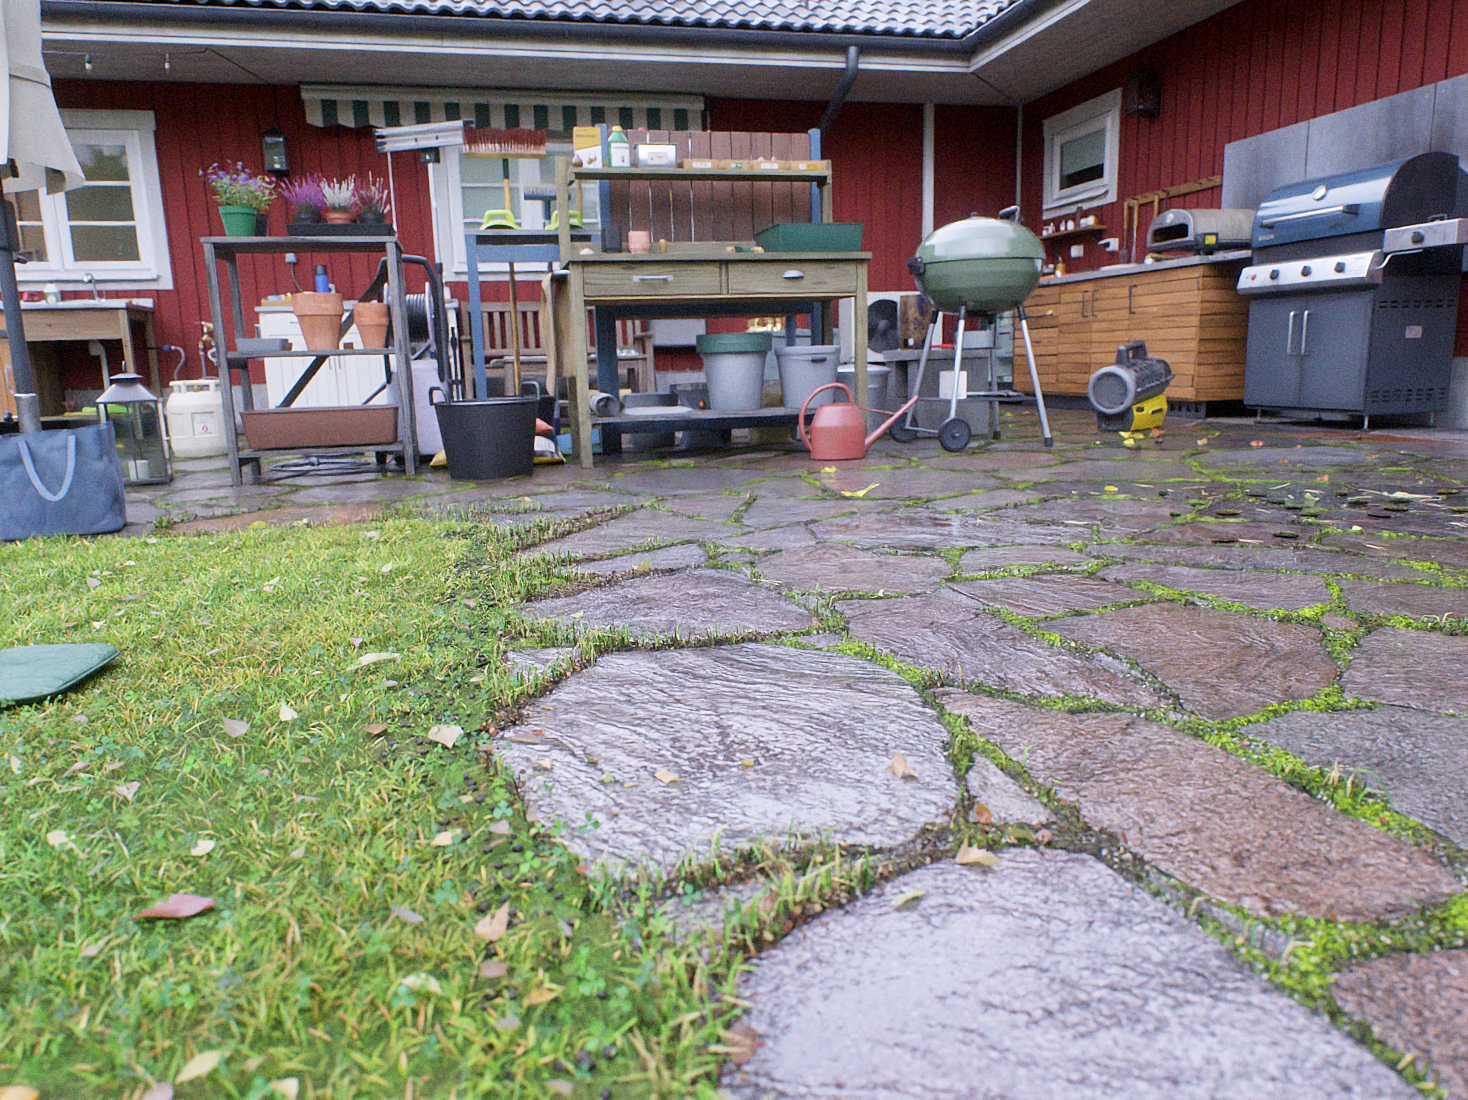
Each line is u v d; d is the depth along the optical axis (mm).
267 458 5036
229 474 4319
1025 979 697
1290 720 1164
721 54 6922
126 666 1515
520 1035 657
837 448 4139
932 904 794
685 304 4725
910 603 1762
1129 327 6250
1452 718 1155
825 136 8132
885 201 8351
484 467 3833
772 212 4761
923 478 3487
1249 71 6008
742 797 999
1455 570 1878
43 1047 654
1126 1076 601
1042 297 7182
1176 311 5820
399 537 2551
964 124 8383
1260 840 883
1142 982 689
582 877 841
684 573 2050
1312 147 5568
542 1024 666
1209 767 1038
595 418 4106
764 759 1092
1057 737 1133
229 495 3577
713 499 3116
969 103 8317
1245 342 5742
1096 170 12479
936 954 728
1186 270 5713
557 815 970
